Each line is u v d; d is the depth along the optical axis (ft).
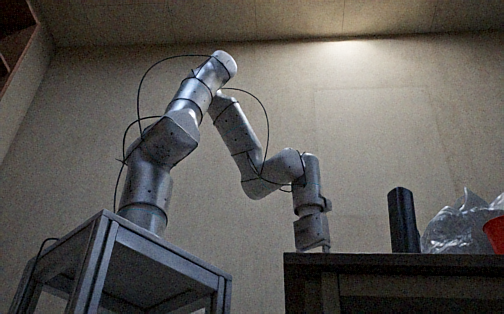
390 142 7.235
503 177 6.668
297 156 5.217
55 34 9.300
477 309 3.609
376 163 7.003
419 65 8.277
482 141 7.101
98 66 9.012
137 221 3.840
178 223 6.622
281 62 8.645
